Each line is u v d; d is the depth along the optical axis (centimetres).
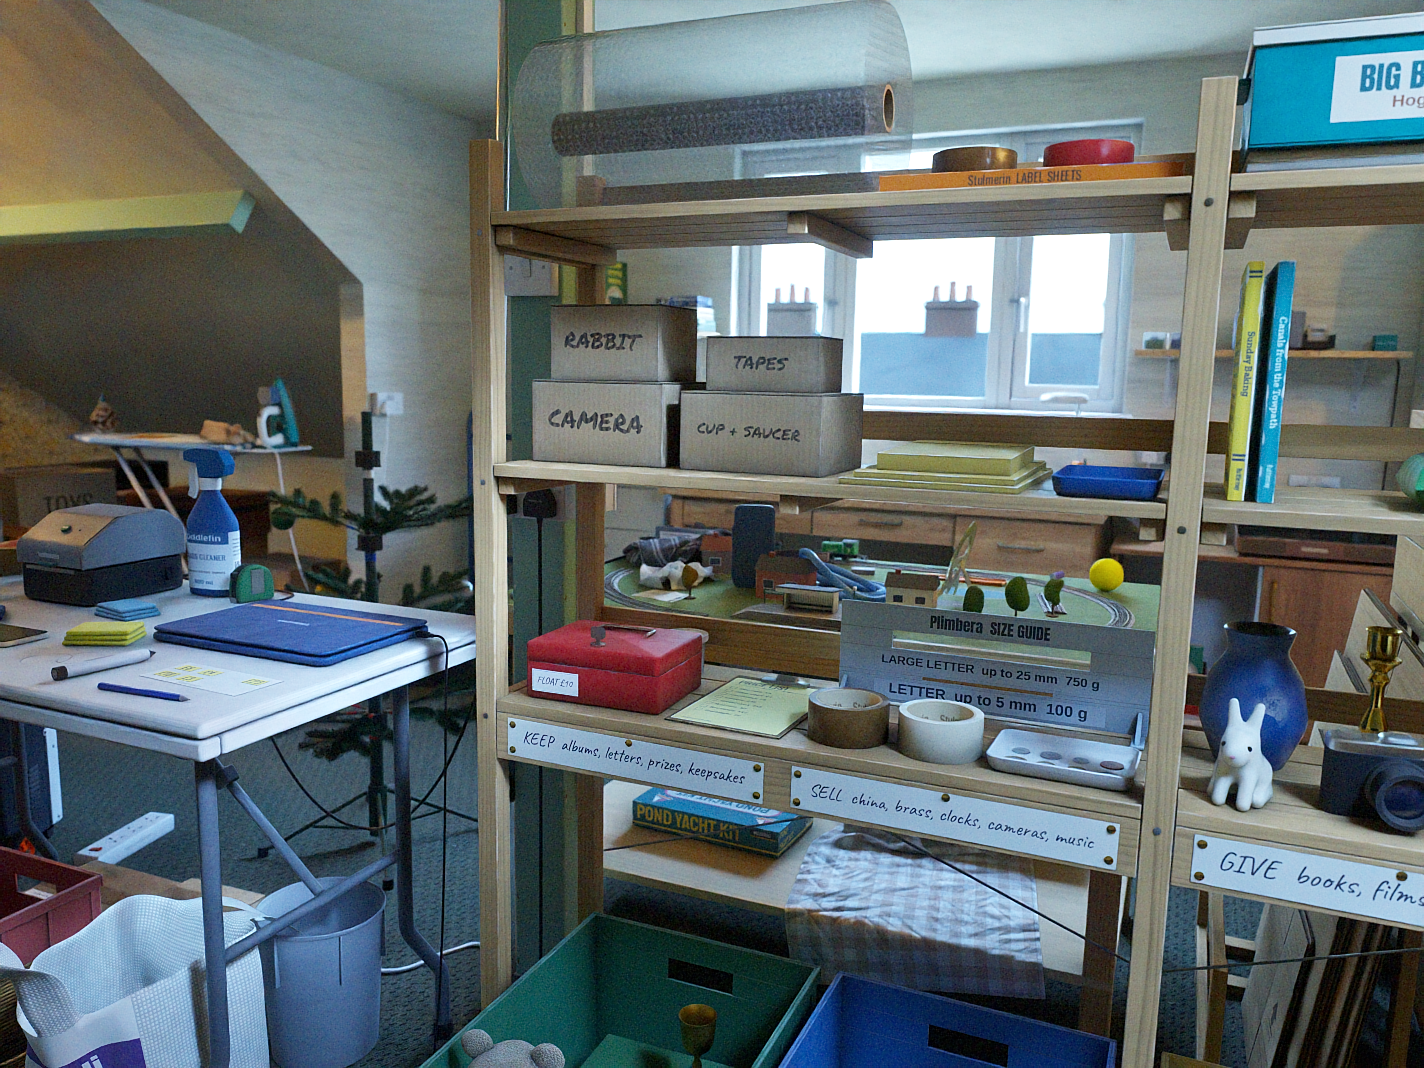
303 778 305.0
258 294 443.0
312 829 271.6
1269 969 184.1
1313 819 111.9
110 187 394.4
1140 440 137.1
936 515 353.1
